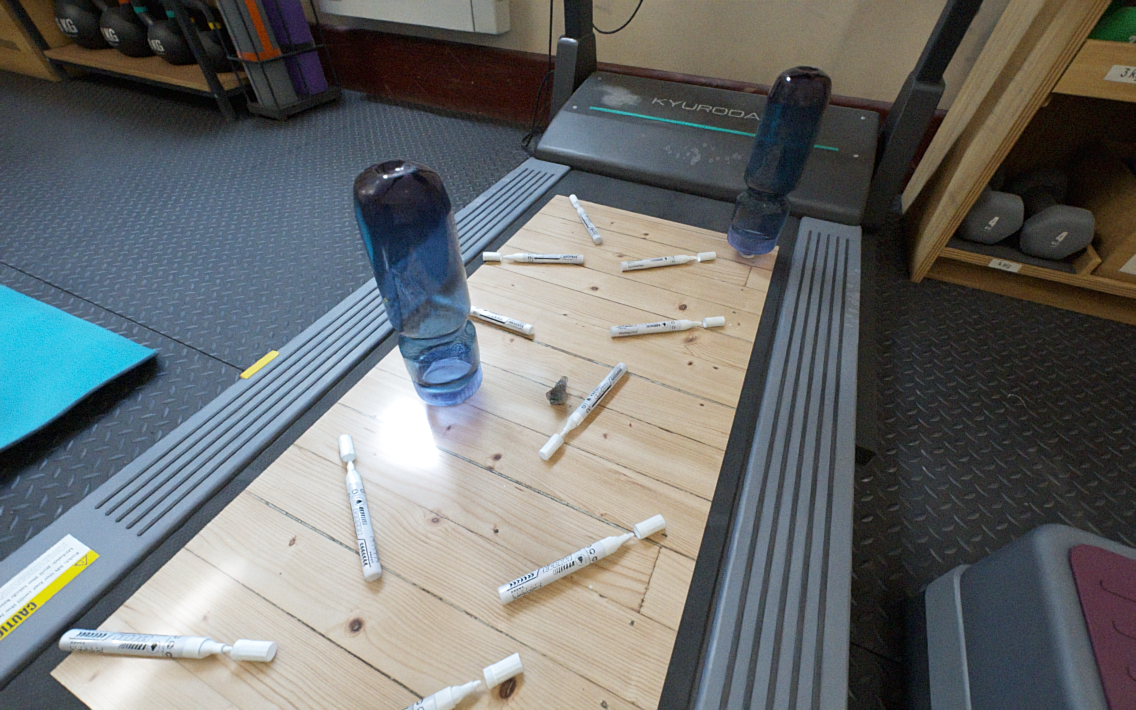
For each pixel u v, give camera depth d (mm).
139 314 790
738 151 838
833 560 375
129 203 1059
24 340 730
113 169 1181
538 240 715
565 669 323
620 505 409
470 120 1477
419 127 1426
